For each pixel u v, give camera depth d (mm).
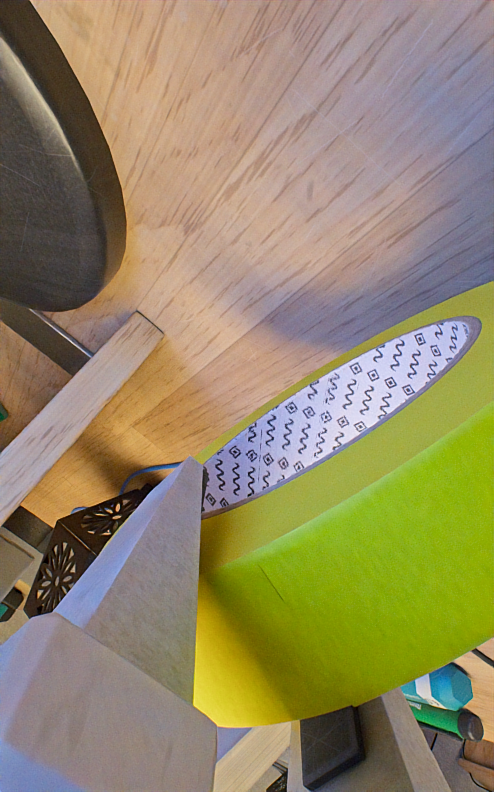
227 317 230
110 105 181
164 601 62
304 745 88
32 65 169
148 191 200
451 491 72
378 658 74
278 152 162
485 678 378
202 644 84
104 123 188
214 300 226
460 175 142
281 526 77
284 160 163
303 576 74
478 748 2089
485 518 72
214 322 238
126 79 171
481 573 72
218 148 171
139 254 229
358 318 193
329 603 74
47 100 174
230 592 78
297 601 75
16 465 217
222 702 87
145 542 68
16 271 250
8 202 212
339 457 89
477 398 77
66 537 384
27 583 794
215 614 80
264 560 75
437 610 73
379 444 83
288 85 147
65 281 238
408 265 168
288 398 170
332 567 73
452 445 72
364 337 199
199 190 187
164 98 169
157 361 288
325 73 140
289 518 78
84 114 183
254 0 137
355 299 188
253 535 80
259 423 167
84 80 179
